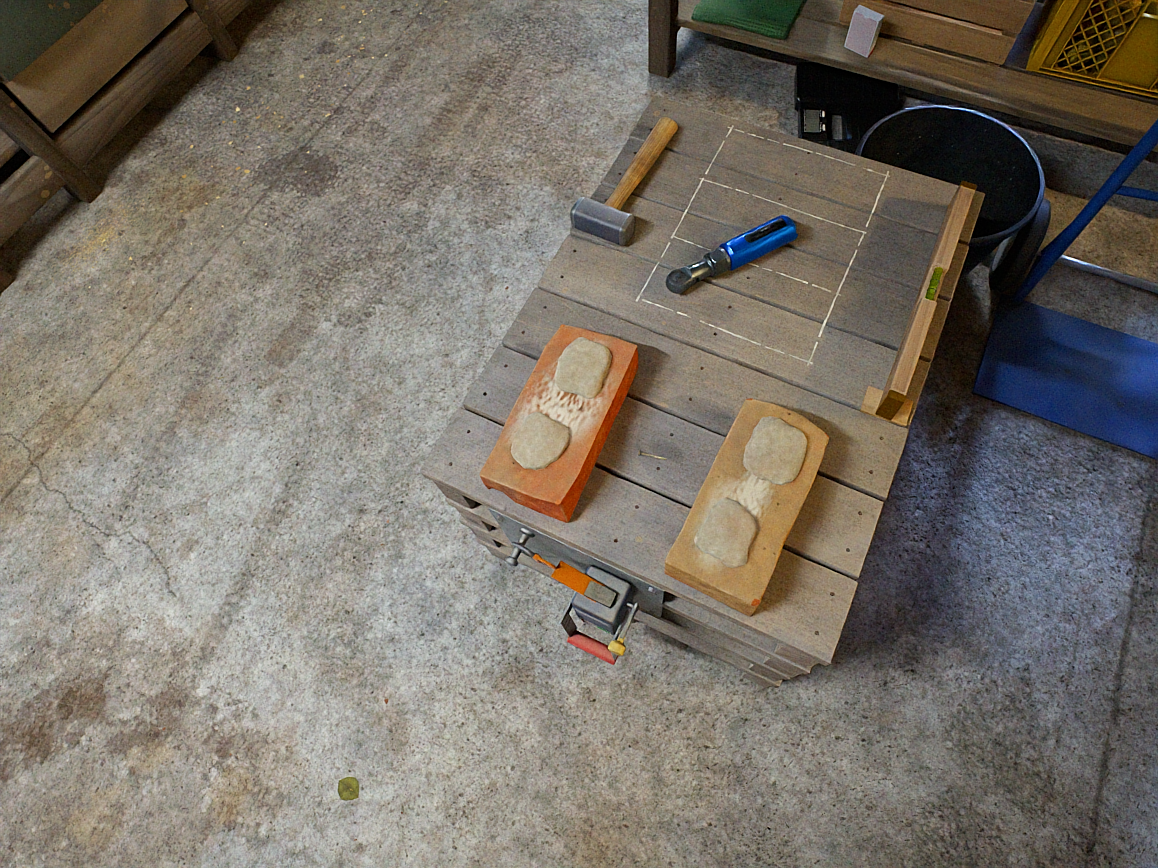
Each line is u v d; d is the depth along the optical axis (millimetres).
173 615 1321
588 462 879
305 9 2073
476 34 1980
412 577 1326
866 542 854
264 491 1419
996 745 1148
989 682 1189
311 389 1514
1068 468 1341
